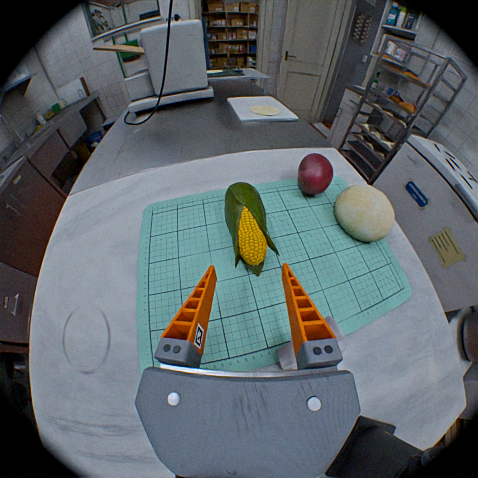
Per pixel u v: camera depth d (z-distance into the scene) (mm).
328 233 257
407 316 188
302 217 272
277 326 188
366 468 65
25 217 608
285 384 55
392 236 261
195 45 386
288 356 147
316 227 262
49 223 819
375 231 211
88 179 333
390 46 657
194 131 432
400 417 115
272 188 305
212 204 282
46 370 126
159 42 340
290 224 264
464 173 550
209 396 52
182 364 74
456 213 534
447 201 574
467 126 518
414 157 706
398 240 257
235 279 217
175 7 808
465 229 494
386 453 65
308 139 422
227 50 2902
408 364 152
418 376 140
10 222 491
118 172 340
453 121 611
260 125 456
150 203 286
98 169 353
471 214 452
